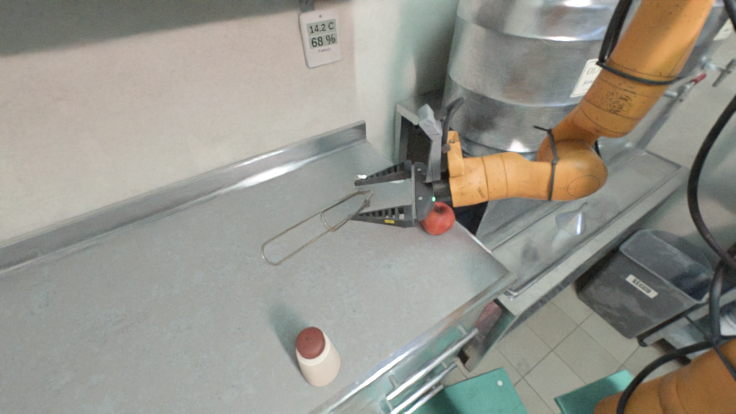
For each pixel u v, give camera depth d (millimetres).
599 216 1075
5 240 576
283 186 763
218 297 551
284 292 557
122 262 607
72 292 561
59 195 593
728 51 1092
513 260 949
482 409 1147
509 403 1160
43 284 574
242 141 733
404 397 910
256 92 679
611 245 1506
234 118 688
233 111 677
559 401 455
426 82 944
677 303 1092
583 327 1374
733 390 262
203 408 430
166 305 541
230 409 429
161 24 520
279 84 696
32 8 433
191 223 679
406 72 876
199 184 708
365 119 901
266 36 621
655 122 1244
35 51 460
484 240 963
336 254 616
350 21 696
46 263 607
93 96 530
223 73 620
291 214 695
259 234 655
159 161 657
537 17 526
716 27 896
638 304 1221
